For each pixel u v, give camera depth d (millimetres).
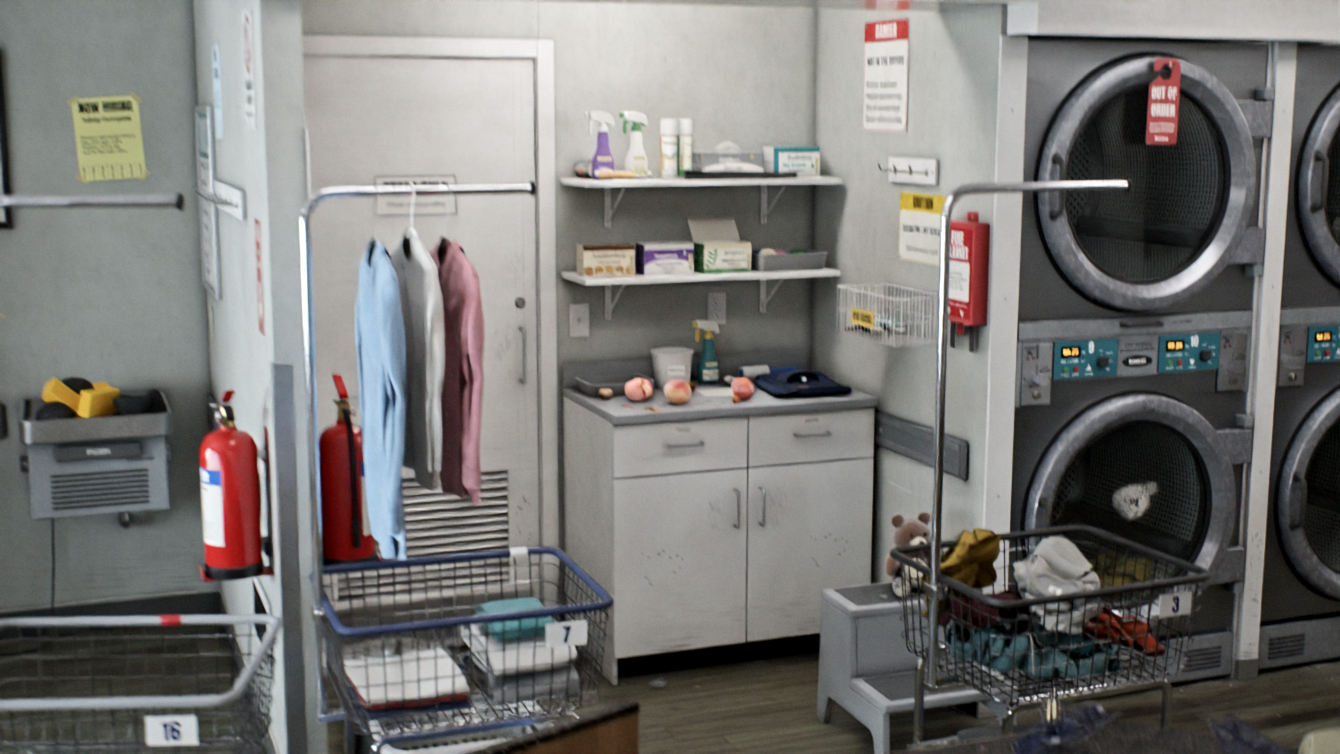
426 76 5215
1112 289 4803
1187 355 4994
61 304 5526
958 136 4840
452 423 3856
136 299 5613
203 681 5228
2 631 5618
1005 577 4447
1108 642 3979
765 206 5715
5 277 5448
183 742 3198
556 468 5573
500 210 5373
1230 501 5093
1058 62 4679
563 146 5416
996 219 4670
